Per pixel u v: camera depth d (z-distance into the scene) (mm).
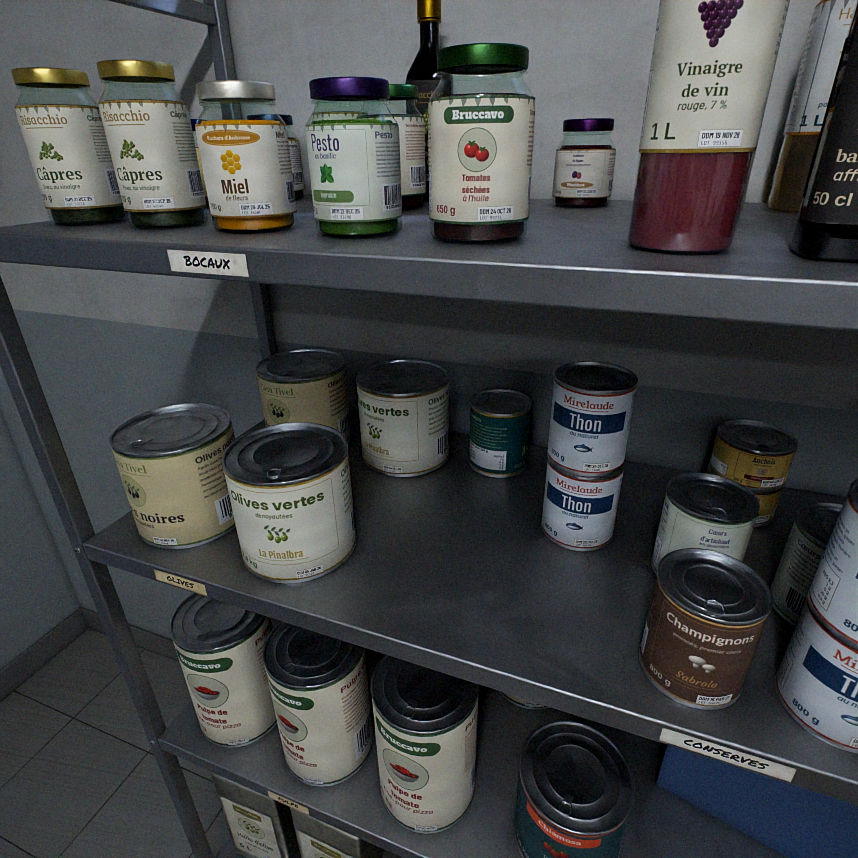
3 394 1572
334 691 811
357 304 1024
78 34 993
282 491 637
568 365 722
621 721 543
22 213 1236
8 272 1339
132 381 1346
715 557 563
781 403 831
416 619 643
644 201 408
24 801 1476
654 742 958
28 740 1628
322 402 944
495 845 822
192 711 1025
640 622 634
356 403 1124
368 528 798
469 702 769
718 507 636
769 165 713
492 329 948
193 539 762
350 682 829
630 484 889
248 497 647
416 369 951
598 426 662
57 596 1878
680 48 355
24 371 669
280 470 658
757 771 507
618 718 543
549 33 738
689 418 891
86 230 579
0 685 1732
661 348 860
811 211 373
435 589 686
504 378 980
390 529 795
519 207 451
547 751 797
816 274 339
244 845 1176
